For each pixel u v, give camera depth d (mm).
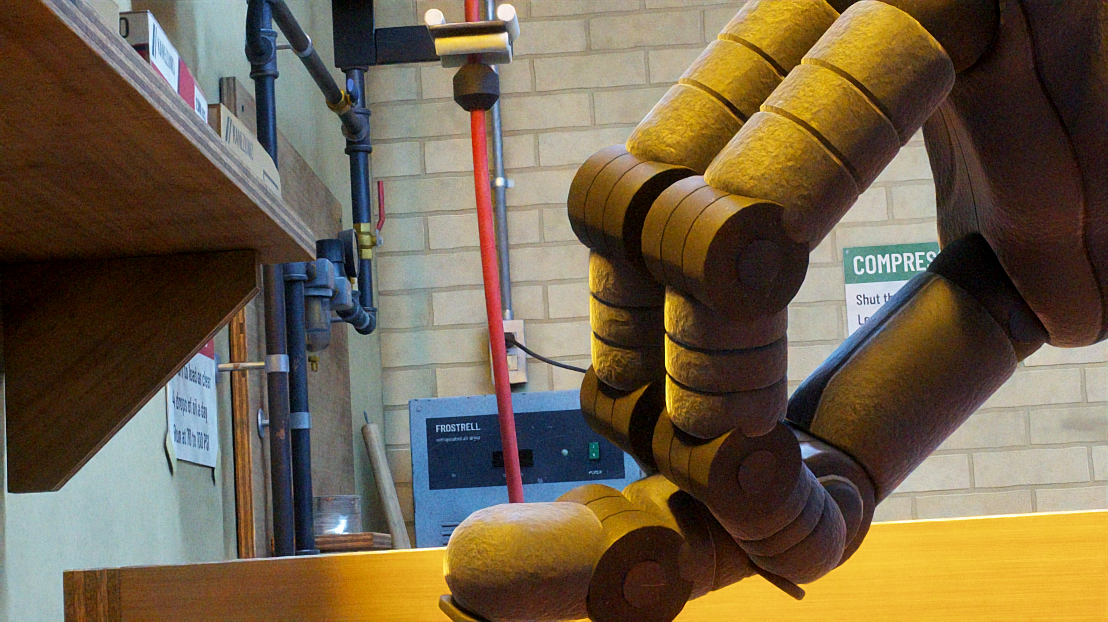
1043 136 399
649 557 405
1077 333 429
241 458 2230
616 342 415
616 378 417
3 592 1398
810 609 639
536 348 3626
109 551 1685
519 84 3684
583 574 399
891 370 424
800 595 413
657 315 411
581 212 415
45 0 776
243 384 2240
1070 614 635
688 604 642
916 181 3625
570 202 418
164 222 1245
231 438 2229
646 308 411
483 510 402
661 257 389
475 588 395
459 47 1860
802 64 391
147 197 1163
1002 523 639
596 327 419
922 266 3603
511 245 3650
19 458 1352
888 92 382
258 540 2240
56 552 1531
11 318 1364
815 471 416
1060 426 3560
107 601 652
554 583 397
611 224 404
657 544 405
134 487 1782
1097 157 401
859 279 3607
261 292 2356
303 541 2260
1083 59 396
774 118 384
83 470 1621
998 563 638
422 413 3191
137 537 1782
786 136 381
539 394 3185
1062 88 396
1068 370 3571
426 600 646
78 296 1363
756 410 389
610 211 404
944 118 436
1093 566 636
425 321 3643
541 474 3169
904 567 639
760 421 390
